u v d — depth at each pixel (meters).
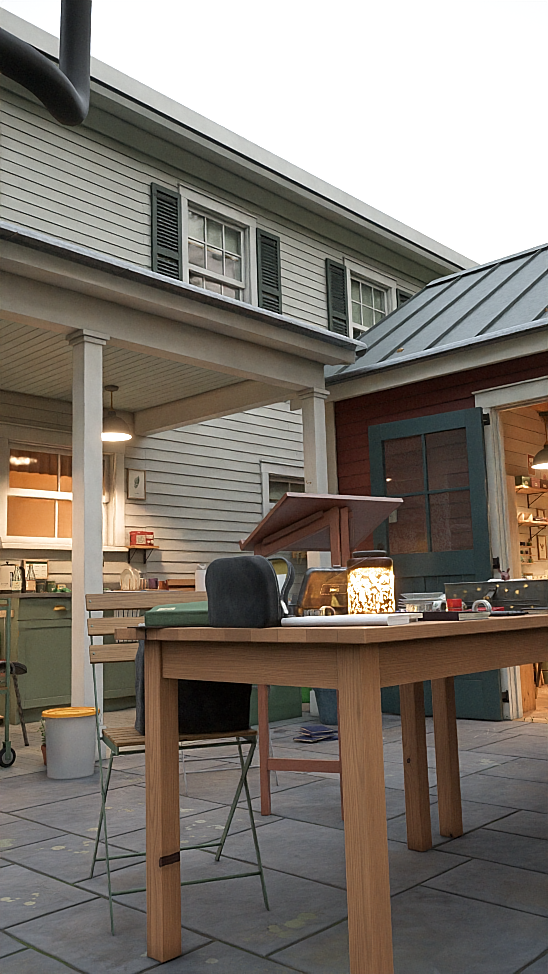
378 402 6.199
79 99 0.144
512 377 5.460
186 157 8.251
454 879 2.335
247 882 2.362
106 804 3.340
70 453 6.947
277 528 3.185
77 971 1.828
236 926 2.045
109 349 5.562
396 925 2.020
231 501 8.172
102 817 2.262
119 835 2.901
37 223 6.916
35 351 5.558
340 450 6.417
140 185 7.797
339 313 9.764
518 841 2.680
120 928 2.053
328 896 2.233
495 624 1.808
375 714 1.546
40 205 6.955
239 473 8.297
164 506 7.548
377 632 1.498
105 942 1.970
